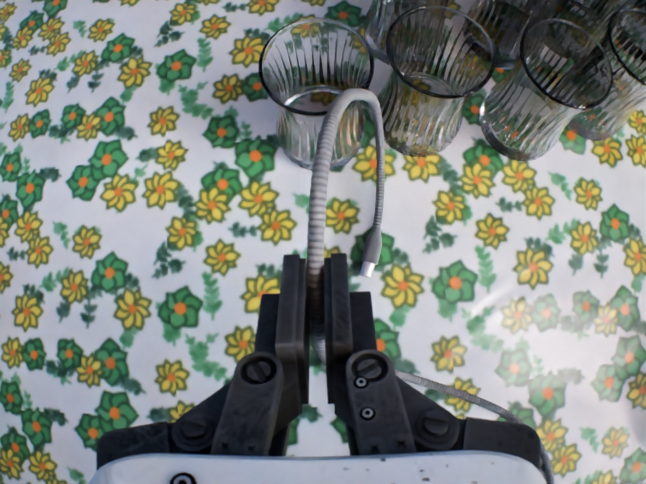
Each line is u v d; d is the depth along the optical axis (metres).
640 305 0.295
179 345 0.303
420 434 0.107
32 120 0.339
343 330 0.125
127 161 0.328
